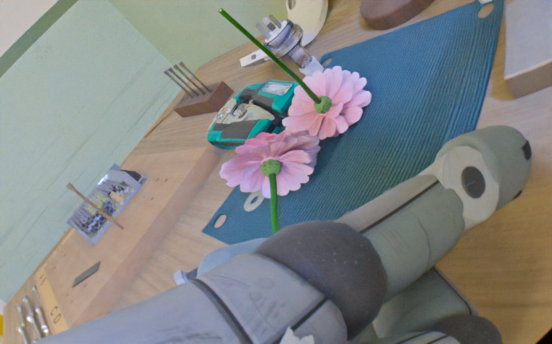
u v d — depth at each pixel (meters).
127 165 0.644
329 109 0.312
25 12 0.899
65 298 0.353
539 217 0.116
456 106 0.220
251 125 0.396
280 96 0.396
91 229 0.451
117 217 0.468
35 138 0.818
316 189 0.271
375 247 0.057
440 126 0.219
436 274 0.067
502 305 0.096
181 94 0.872
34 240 0.726
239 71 0.672
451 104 0.226
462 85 0.230
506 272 0.108
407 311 0.056
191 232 0.352
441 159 0.077
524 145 0.080
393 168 0.226
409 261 0.056
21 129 0.807
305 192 0.277
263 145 0.255
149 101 0.989
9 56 0.846
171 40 0.967
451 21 0.294
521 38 0.186
